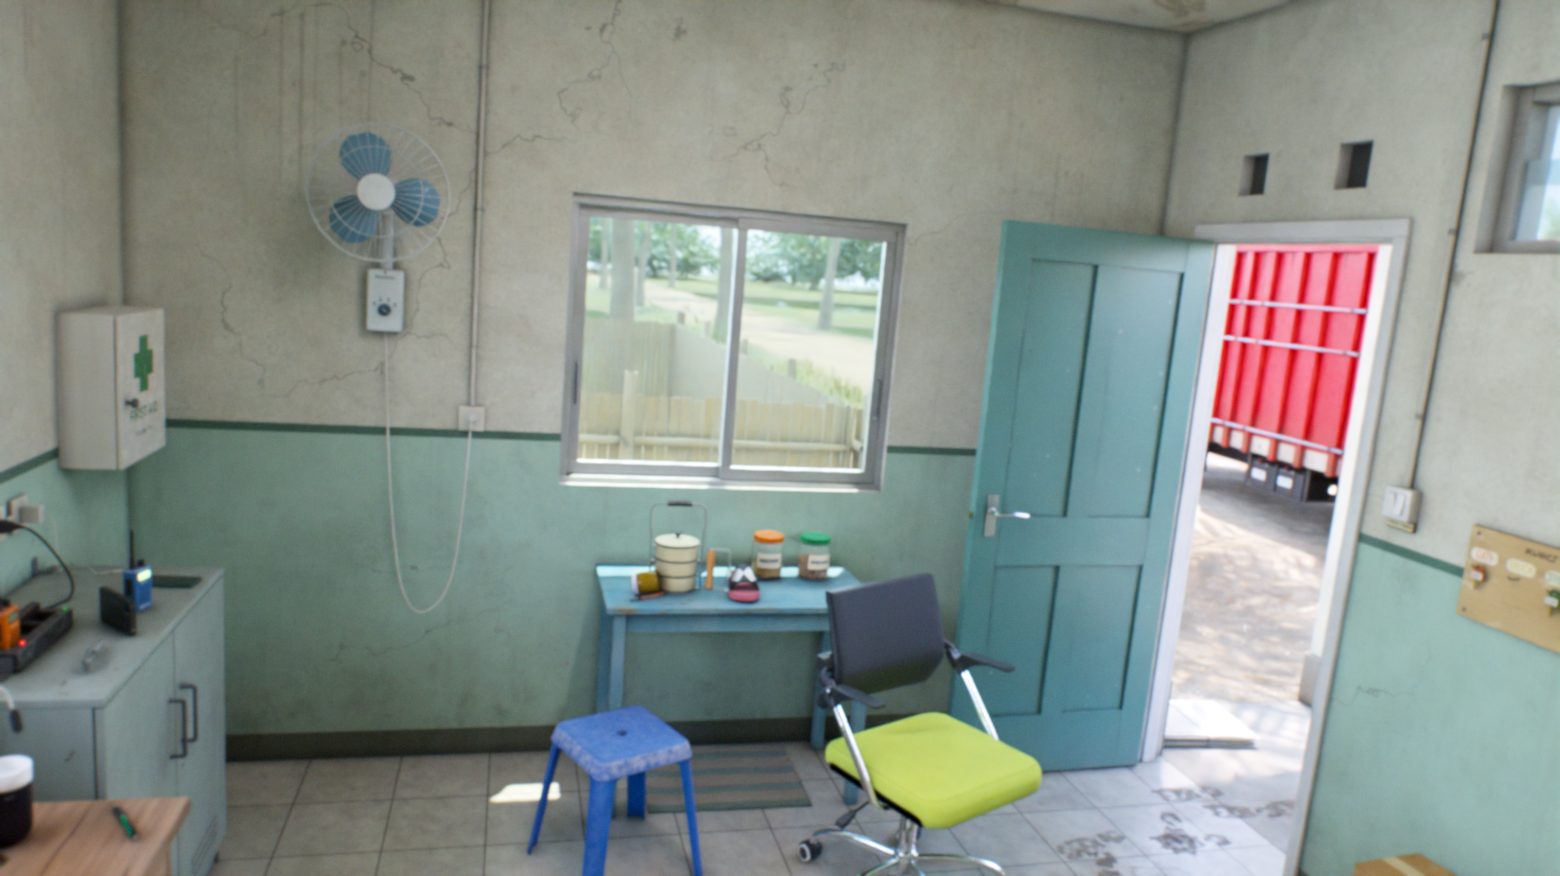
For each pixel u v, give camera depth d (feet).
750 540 12.415
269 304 10.668
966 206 12.341
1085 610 12.496
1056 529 12.125
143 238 10.278
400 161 10.735
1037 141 12.417
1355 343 25.591
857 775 9.147
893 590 10.001
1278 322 28.329
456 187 10.914
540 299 11.326
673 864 10.154
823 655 9.513
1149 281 11.936
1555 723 7.893
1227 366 30.300
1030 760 9.419
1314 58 10.603
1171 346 12.175
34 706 6.370
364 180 9.750
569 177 11.176
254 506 10.977
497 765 11.808
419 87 10.655
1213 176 12.101
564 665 12.122
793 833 10.893
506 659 11.940
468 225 11.010
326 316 10.823
